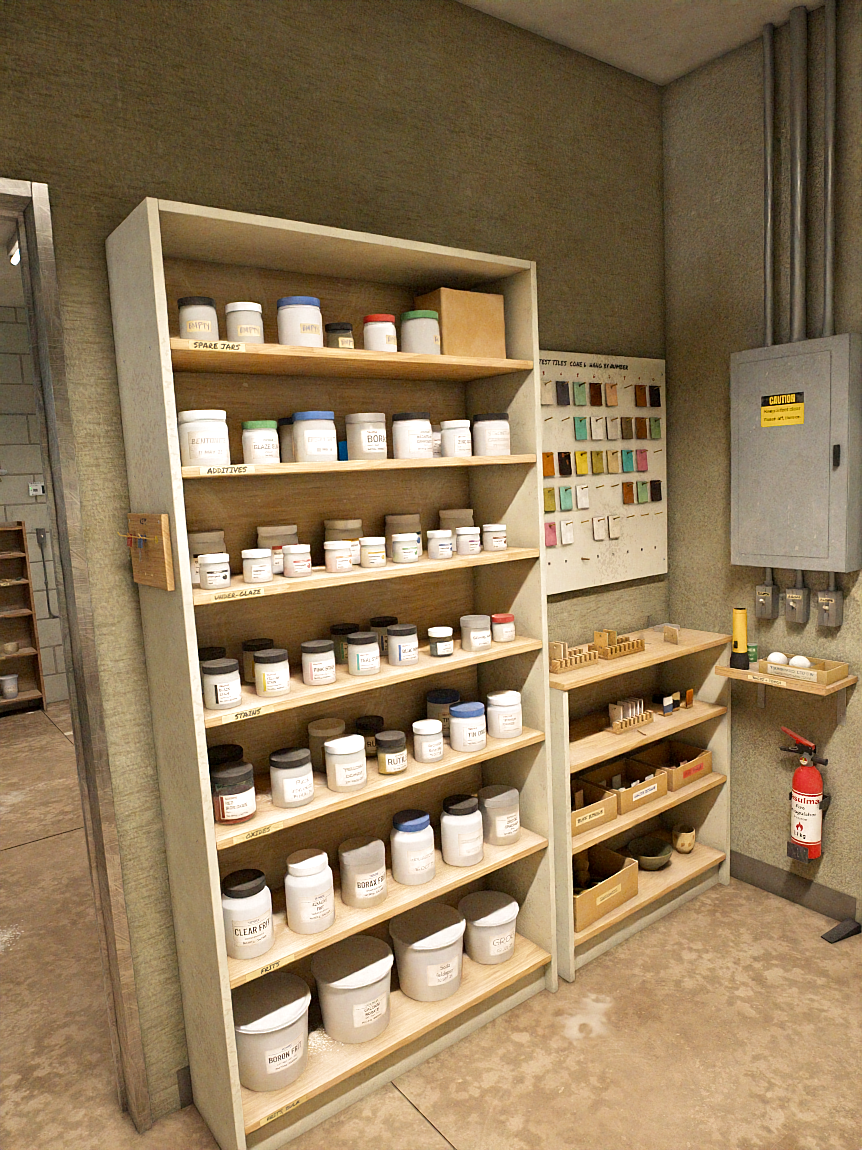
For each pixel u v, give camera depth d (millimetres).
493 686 2198
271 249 1624
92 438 1582
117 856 1663
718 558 2604
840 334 2101
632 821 2307
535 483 1967
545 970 2164
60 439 1533
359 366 1729
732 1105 1736
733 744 2643
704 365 2558
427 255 1730
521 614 2068
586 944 2268
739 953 2280
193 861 1581
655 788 2434
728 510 2553
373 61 1901
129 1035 1708
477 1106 1775
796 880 2510
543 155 2261
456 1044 1975
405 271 1857
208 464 1475
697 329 2563
